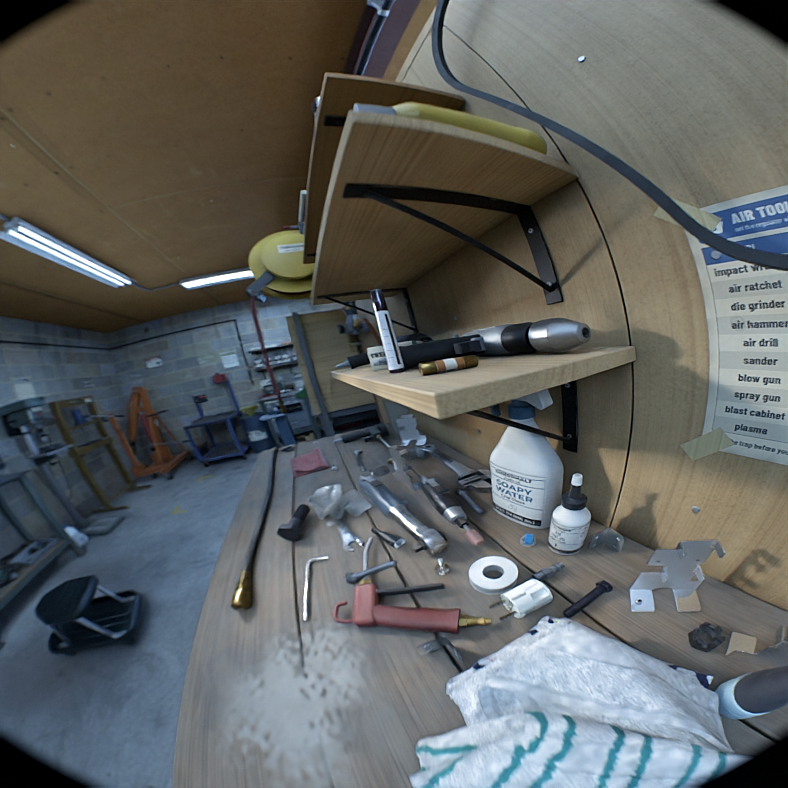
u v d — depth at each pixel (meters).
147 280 1.712
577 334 0.192
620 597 0.149
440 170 0.164
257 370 3.446
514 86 0.125
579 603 0.156
